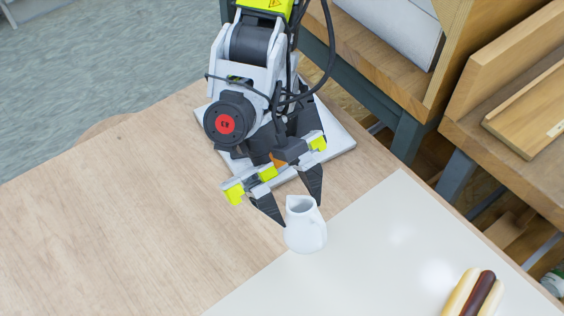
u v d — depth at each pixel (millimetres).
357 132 937
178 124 943
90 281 766
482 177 1767
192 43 2141
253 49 610
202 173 881
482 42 755
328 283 767
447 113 812
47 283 763
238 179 656
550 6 778
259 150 654
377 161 900
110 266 780
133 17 2232
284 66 770
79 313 738
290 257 791
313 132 700
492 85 803
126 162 892
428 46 823
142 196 853
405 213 838
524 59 820
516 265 789
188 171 883
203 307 745
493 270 783
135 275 772
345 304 749
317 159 885
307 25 971
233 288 762
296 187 866
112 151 906
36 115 1904
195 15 2245
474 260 792
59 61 2069
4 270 775
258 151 655
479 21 691
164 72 2041
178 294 756
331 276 774
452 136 832
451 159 912
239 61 625
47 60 2071
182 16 2240
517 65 818
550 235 1441
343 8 951
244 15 633
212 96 620
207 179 874
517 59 794
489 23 720
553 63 891
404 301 753
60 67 2050
